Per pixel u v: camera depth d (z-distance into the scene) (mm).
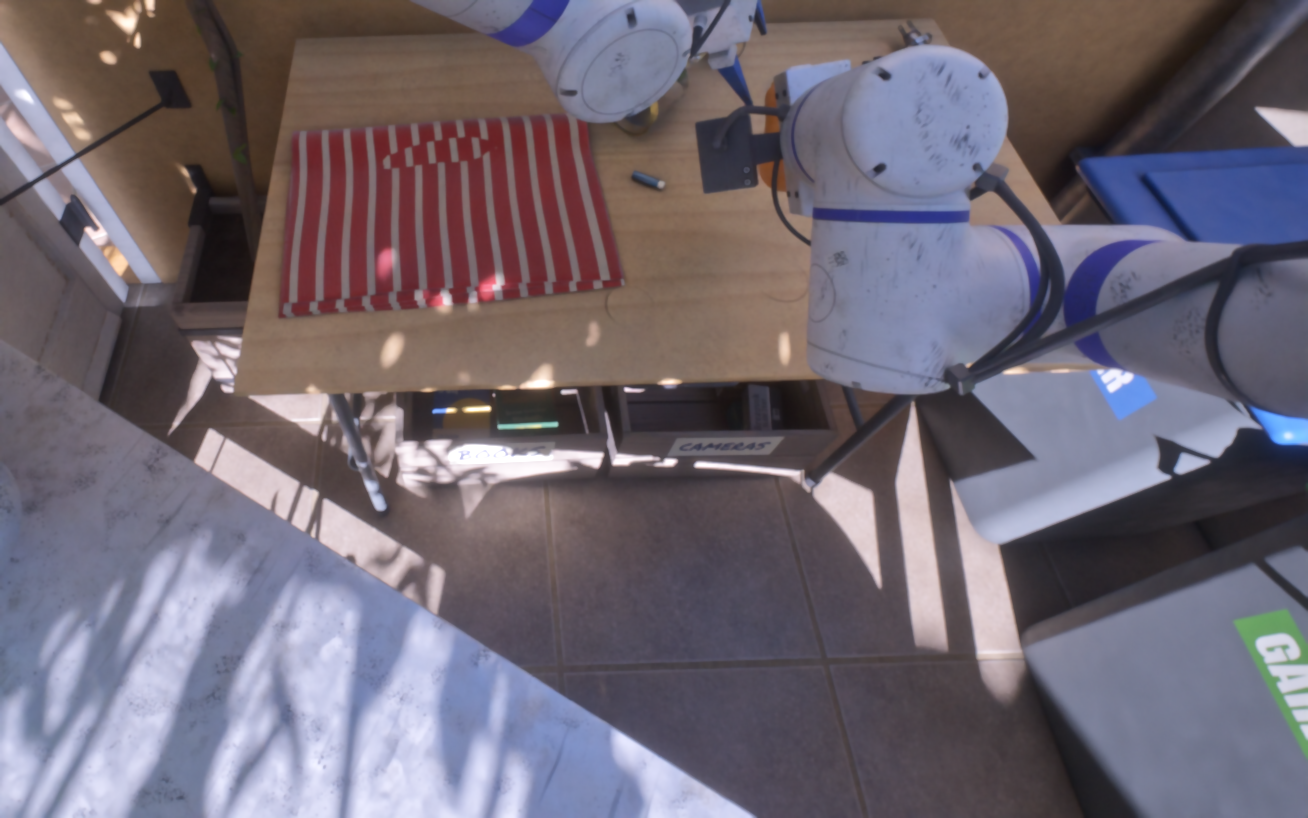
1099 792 1063
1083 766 1092
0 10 1085
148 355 1584
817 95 560
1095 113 1312
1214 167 988
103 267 1558
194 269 1334
